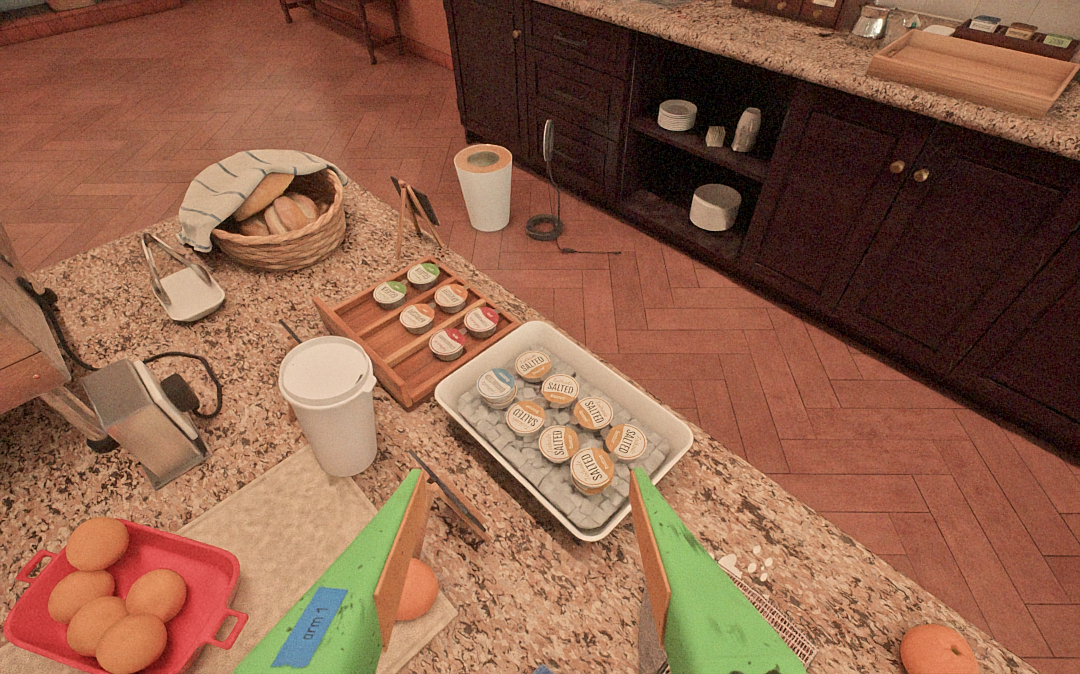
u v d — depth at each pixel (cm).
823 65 150.3
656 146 243.4
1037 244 137.7
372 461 65.6
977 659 50.4
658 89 221.0
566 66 222.0
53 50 431.2
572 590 55.2
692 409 181.1
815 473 164.1
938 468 164.6
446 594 55.1
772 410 180.3
